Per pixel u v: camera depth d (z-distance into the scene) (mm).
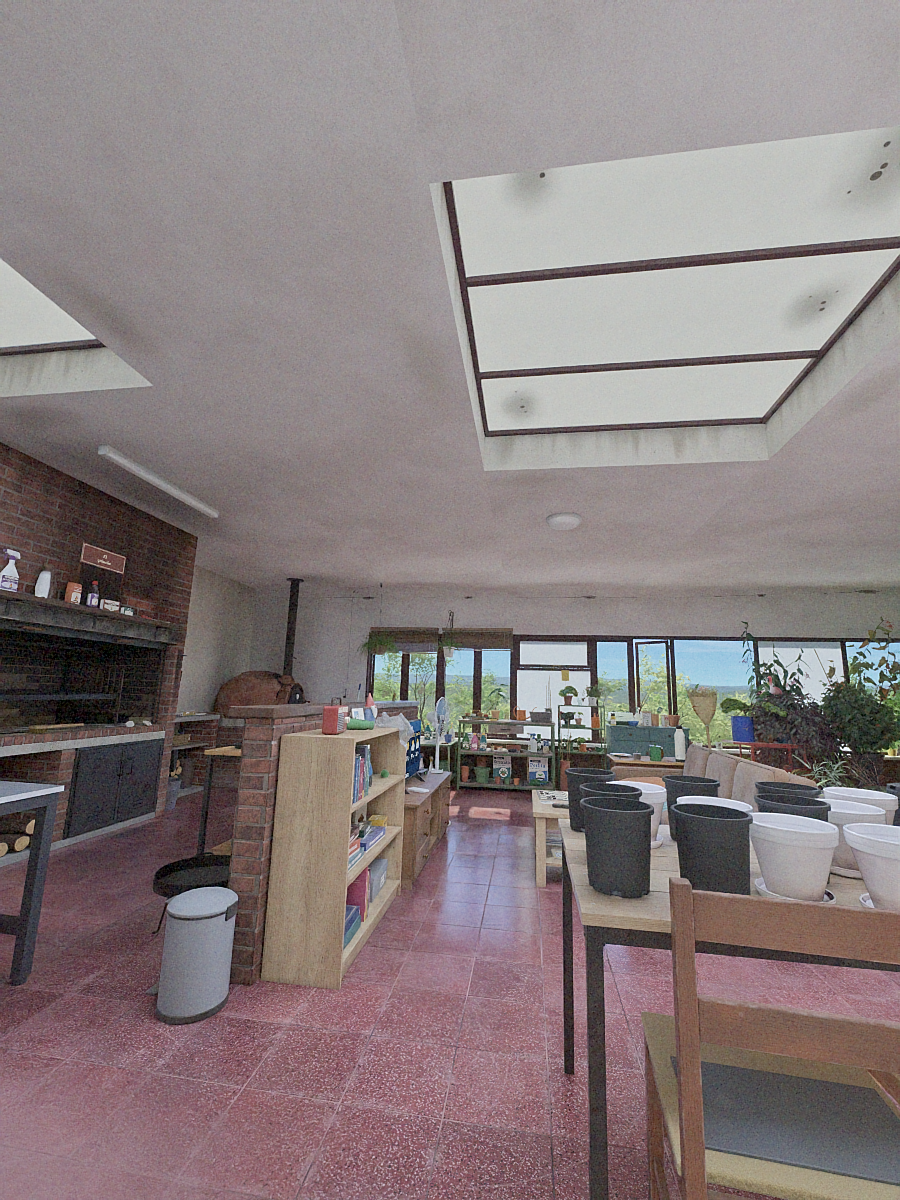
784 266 2102
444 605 7342
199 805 5095
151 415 2871
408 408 2728
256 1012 1867
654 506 4011
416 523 4579
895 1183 779
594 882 1129
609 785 1464
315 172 1494
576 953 2368
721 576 6194
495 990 2052
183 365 2415
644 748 6171
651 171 1739
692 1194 770
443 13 1134
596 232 1975
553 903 2935
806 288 2210
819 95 1266
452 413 2764
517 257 2099
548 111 1320
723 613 6752
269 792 2176
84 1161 1261
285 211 1619
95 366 2667
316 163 1468
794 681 6113
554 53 1200
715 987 2116
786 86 1249
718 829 1060
